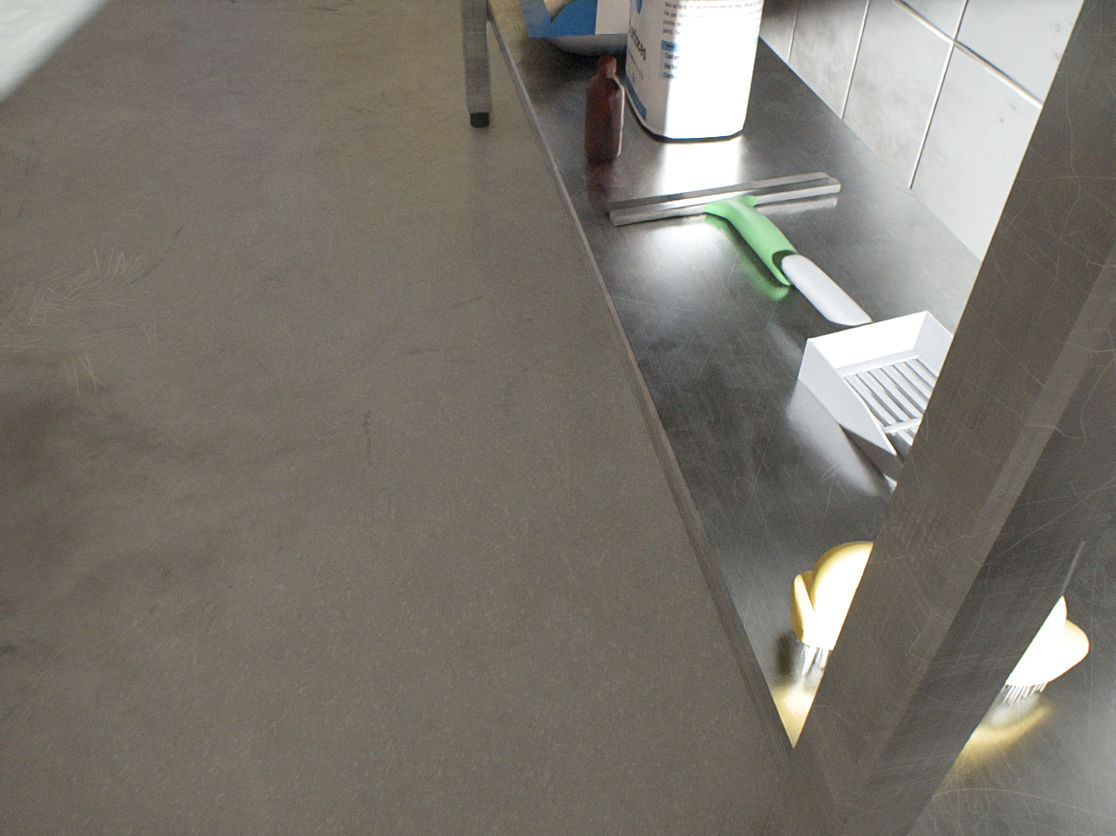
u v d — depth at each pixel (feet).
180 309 3.674
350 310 3.682
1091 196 0.569
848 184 3.157
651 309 2.589
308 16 6.232
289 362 3.429
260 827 2.137
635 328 2.521
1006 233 0.653
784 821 1.272
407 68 5.568
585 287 3.824
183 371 3.382
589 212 2.993
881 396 2.306
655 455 3.079
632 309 2.588
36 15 6.186
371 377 3.369
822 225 2.948
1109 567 1.914
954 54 3.217
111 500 2.899
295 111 5.088
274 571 2.696
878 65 3.718
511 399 3.286
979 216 3.187
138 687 2.406
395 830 2.136
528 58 3.984
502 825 2.147
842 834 1.118
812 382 2.306
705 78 3.233
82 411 3.212
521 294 3.780
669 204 2.967
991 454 0.702
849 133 3.459
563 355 3.480
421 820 2.154
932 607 0.814
